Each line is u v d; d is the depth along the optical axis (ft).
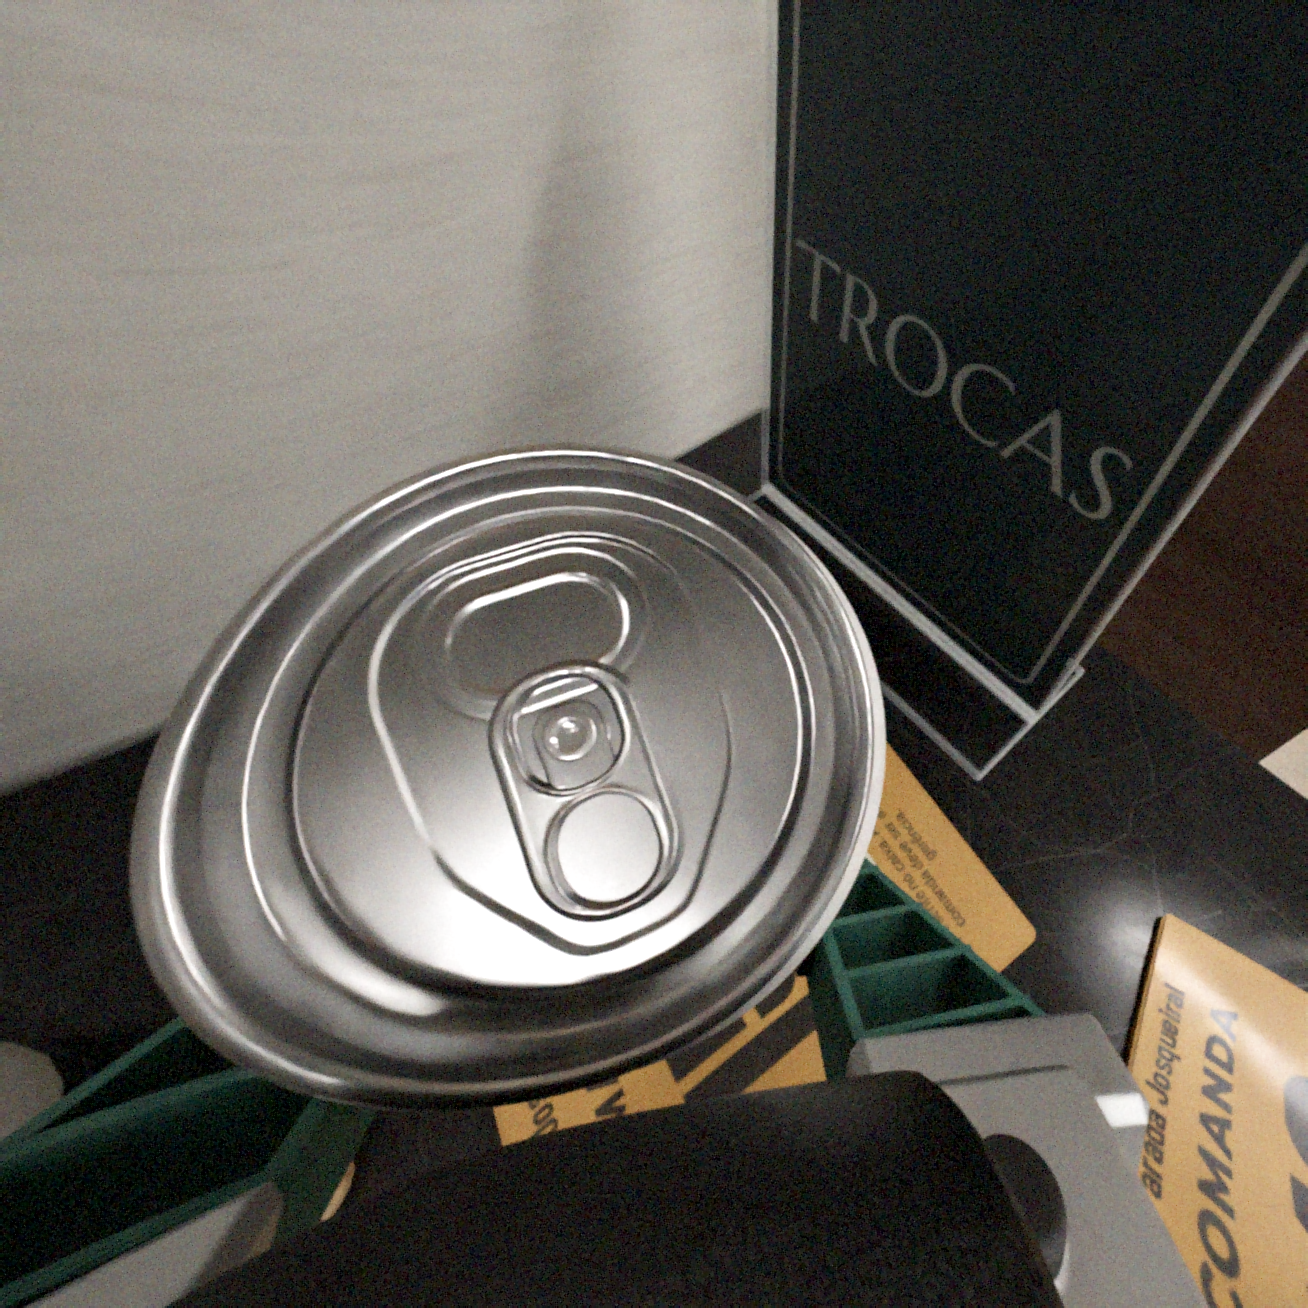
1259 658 3.112
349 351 0.666
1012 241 0.548
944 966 0.307
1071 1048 0.261
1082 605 0.700
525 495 0.189
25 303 0.555
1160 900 0.766
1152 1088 0.659
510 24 0.616
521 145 0.665
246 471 0.672
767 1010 0.659
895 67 0.543
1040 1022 0.269
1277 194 0.417
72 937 0.677
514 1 0.611
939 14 0.501
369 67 0.575
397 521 0.178
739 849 0.176
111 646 0.706
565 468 0.188
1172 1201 0.622
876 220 0.631
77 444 0.604
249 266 0.591
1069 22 0.448
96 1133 0.239
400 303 0.671
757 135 0.844
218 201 0.565
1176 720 0.897
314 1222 0.249
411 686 0.171
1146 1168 0.629
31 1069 0.584
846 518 0.922
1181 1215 0.620
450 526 0.184
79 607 0.673
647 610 0.185
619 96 0.703
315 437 0.691
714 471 1.061
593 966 0.164
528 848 0.164
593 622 0.182
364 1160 0.600
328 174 0.589
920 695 0.878
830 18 0.562
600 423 0.939
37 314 0.559
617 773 0.172
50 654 0.688
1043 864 0.775
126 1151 0.243
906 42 0.527
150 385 0.601
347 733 0.165
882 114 0.571
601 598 0.184
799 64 0.604
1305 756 4.358
